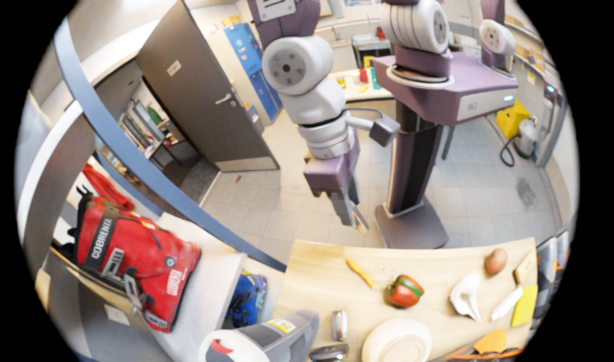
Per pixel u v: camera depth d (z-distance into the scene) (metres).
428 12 0.115
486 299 0.182
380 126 0.154
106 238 0.172
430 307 0.268
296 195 1.732
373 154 1.715
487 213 0.843
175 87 1.356
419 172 0.723
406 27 0.165
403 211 0.990
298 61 0.138
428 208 0.937
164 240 0.310
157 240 0.289
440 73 0.197
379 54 2.475
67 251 0.093
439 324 0.225
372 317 0.319
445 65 0.179
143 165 0.185
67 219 0.469
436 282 0.302
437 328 0.220
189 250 0.378
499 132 1.131
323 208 1.531
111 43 0.643
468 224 0.901
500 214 0.755
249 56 2.084
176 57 1.064
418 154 0.632
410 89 0.273
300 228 1.483
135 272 0.219
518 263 0.158
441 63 0.183
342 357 0.217
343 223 0.304
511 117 0.839
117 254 0.181
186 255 0.359
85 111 0.088
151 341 0.232
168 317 0.260
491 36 0.116
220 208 2.005
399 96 0.328
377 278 0.381
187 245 0.377
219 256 0.392
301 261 0.489
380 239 1.173
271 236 1.527
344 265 0.438
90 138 0.191
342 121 0.184
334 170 0.193
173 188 0.233
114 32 0.546
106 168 0.381
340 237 1.306
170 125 3.909
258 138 1.716
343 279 0.414
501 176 0.902
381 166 1.585
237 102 1.403
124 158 0.156
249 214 1.784
